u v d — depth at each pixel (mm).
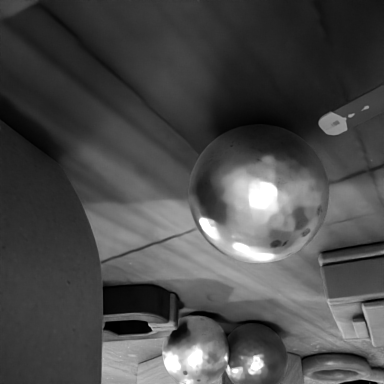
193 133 142
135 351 354
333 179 163
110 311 235
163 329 250
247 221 114
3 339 95
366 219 187
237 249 121
